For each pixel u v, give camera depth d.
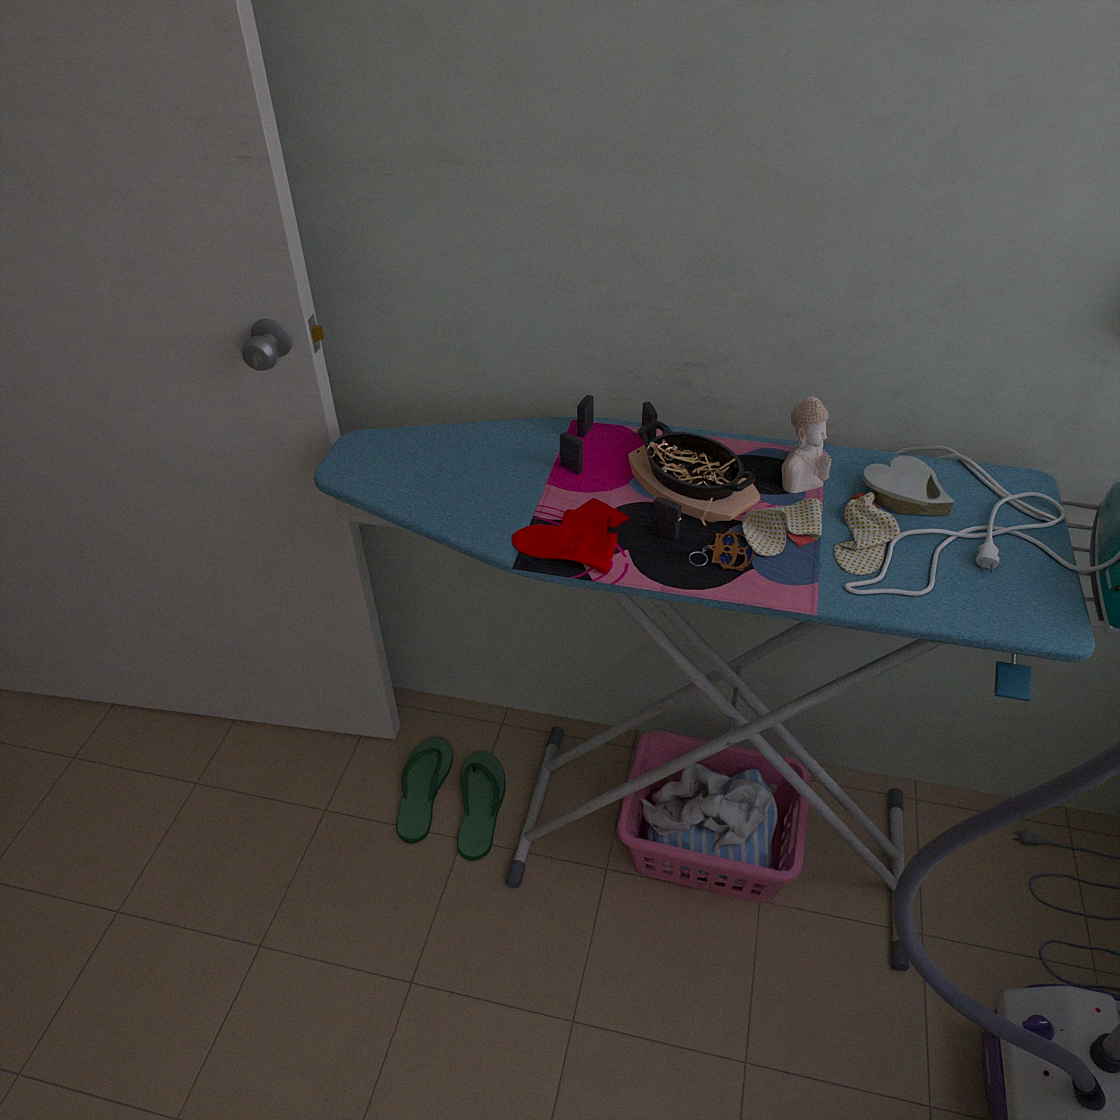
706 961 1.728
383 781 2.028
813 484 1.366
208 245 1.350
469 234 1.419
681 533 1.301
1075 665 1.697
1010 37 1.096
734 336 1.428
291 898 1.832
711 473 1.360
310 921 1.797
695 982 1.700
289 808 1.982
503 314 1.496
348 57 1.288
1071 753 1.847
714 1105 1.550
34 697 2.216
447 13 1.221
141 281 1.409
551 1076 1.587
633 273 1.399
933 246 1.272
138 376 1.531
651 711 1.804
